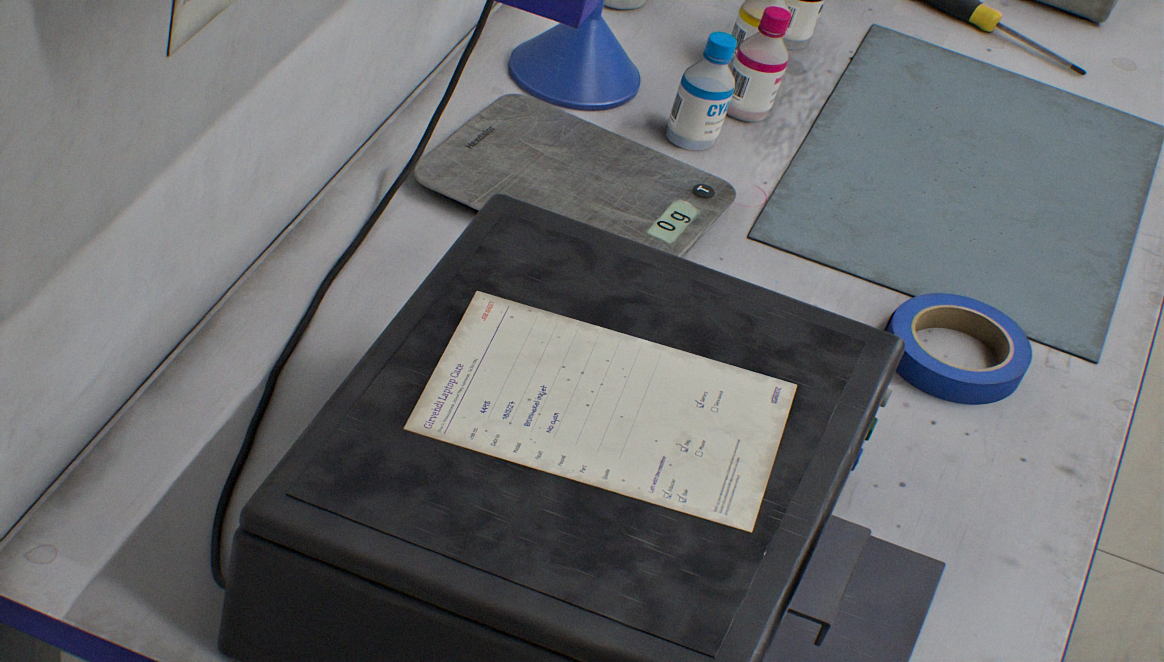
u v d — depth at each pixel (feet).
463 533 3.807
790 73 6.205
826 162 5.856
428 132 5.375
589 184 5.477
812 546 3.968
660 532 3.905
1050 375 5.315
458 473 3.925
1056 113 6.317
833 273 5.474
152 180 4.173
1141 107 6.472
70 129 3.667
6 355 3.844
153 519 4.354
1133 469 8.820
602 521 3.899
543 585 3.745
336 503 3.804
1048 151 6.136
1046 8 6.856
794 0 6.174
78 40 3.527
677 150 5.776
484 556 3.772
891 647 4.418
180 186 4.345
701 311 4.440
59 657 4.464
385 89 5.498
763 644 3.742
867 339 4.480
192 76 4.123
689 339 4.360
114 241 4.122
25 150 3.524
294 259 5.101
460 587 3.709
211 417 4.623
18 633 4.293
